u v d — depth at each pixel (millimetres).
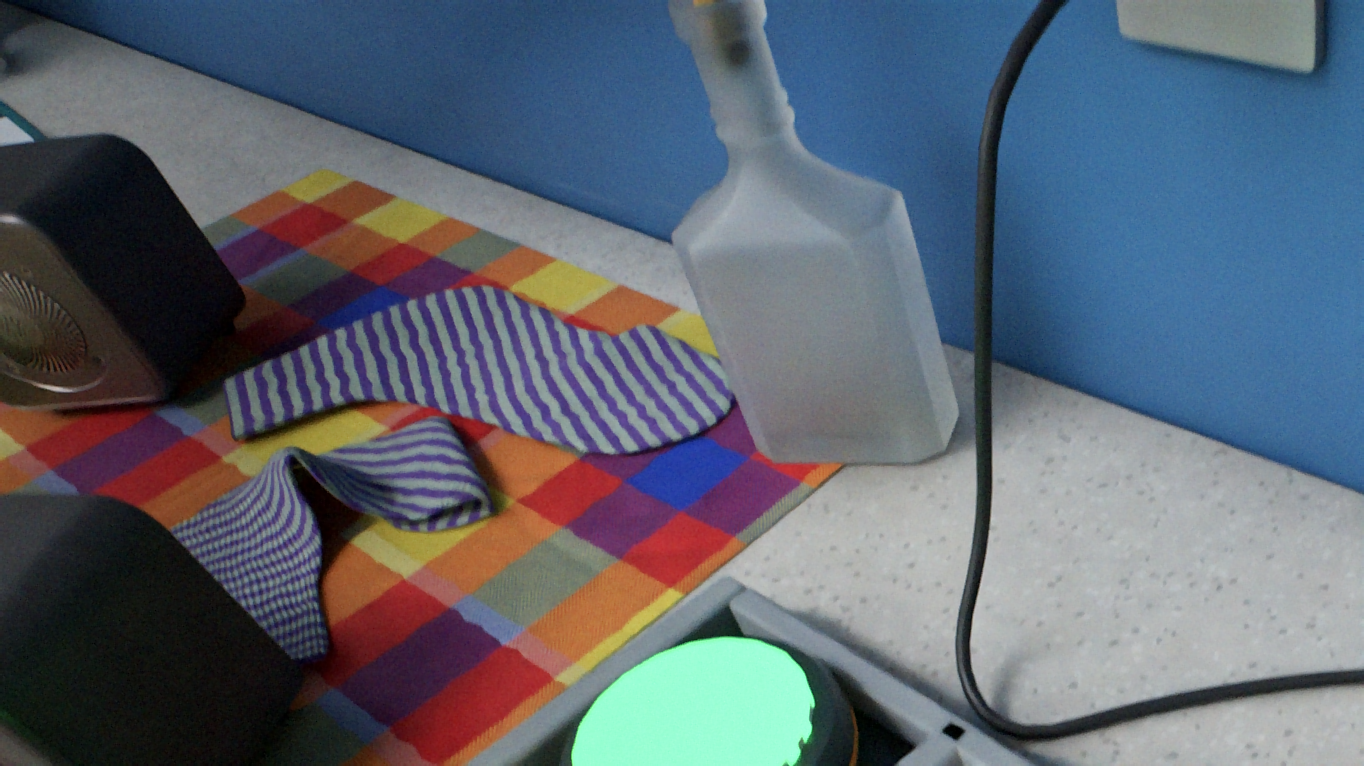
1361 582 430
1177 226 436
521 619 467
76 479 564
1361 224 390
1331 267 408
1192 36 376
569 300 618
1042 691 414
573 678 443
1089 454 493
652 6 534
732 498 500
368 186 732
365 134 786
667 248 643
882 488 494
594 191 667
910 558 465
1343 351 427
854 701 397
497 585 481
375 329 590
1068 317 502
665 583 471
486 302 608
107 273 549
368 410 573
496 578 484
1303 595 429
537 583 479
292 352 584
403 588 486
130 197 562
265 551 507
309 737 438
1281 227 409
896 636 439
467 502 513
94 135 565
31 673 346
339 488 499
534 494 517
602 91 600
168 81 888
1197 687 408
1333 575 434
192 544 516
